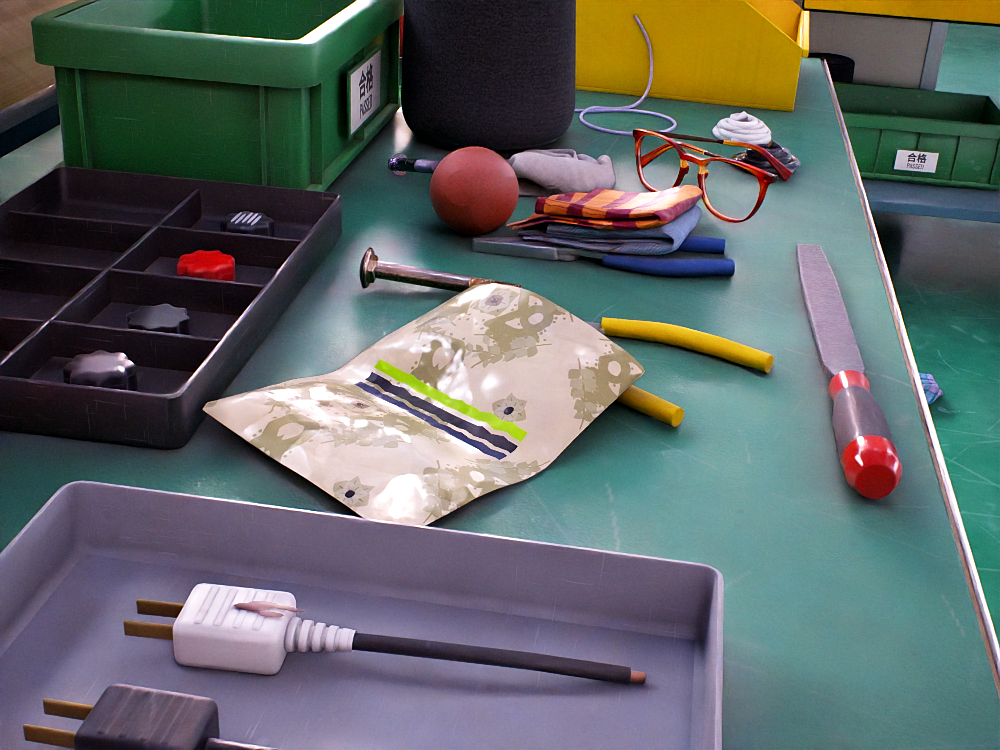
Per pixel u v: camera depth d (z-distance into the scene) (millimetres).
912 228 3295
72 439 604
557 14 1005
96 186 871
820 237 909
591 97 1228
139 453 596
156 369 664
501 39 987
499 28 985
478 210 835
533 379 631
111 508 510
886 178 2907
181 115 876
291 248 787
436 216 906
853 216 953
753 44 1198
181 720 406
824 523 573
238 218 822
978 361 2589
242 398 616
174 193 865
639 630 490
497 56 992
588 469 604
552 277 816
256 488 574
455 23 987
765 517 575
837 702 465
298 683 454
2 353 672
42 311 721
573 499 580
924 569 544
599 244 835
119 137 891
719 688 416
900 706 465
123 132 888
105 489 506
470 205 833
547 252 838
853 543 560
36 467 581
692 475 604
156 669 456
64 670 453
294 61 837
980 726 458
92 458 590
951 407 2399
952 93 3072
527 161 941
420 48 1014
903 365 725
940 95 3078
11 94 1025
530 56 1000
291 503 565
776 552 550
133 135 888
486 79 998
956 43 5459
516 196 856
